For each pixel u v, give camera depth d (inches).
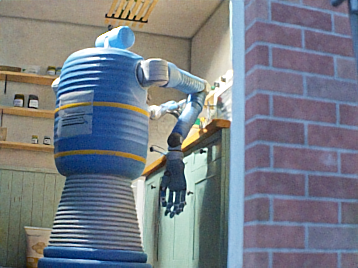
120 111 107.10
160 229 154.32
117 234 103.39
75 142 106.54
